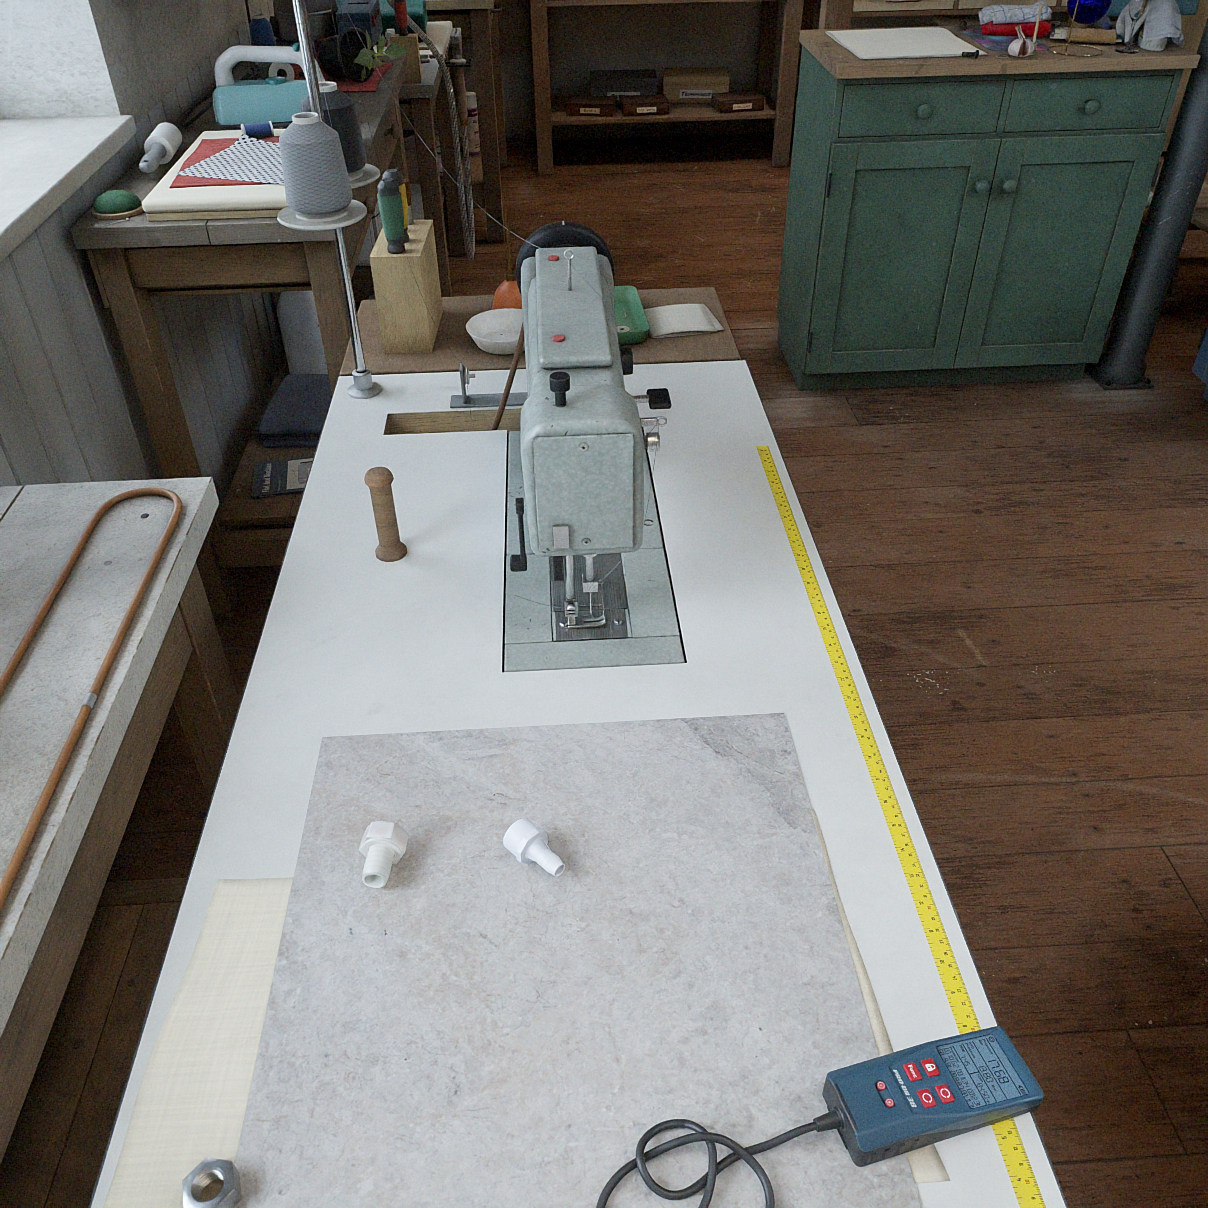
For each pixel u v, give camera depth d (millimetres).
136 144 2115
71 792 806
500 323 1640
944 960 771
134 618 971
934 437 2911
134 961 1379
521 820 841
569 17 4953
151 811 1902
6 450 1557
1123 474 2747
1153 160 2715
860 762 925
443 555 1178
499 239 4147
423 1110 689
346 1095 698
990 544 2511
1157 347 3334
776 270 3885
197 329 2430
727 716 970
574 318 1043
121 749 973
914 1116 654
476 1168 660
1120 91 2626
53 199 1689
